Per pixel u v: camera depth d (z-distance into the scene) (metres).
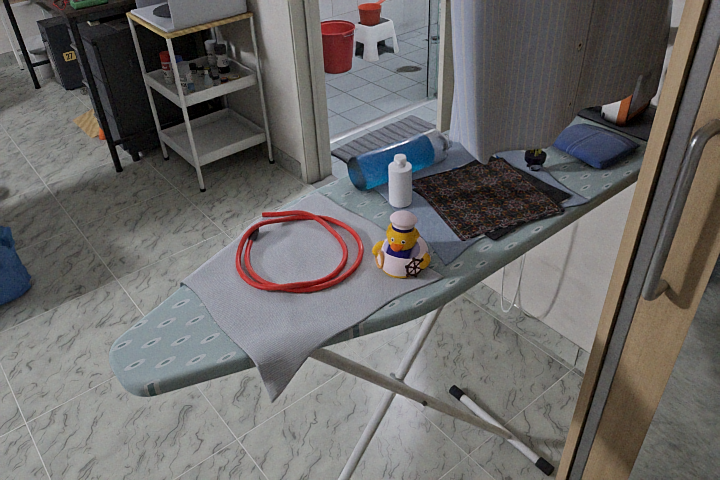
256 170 2.842
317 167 2.710
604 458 0.988
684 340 0.771
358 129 3.120
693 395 0.794
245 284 0.858
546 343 1.892
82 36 2.638
